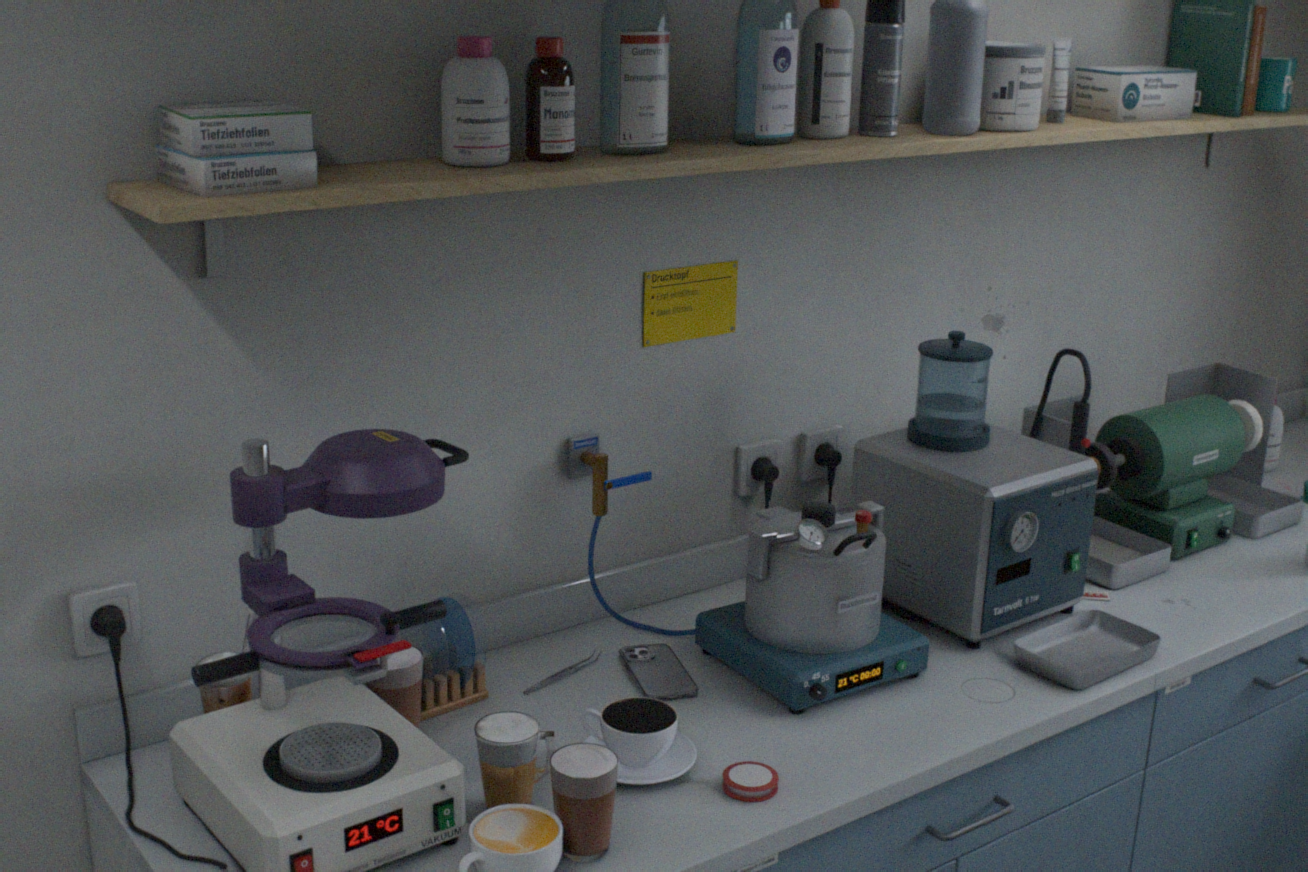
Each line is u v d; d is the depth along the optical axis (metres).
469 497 2.086
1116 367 2.887
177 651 1.887
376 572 2.030
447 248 1.960
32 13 1.584
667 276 2.182
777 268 2.306
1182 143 2.822
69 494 1.751
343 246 1.873
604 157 1.934
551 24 1.961
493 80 1.799
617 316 2.152
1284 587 2.431
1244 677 2.318
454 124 1.810
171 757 1.735
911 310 2.506
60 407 1.717
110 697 1.850
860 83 2.304
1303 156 3.078
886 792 1.839
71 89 1.630
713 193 2.194
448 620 2.102
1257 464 2.756
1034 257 2.656
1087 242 2.733
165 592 1.856
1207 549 2.580
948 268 2.532
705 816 1.763
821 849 1.814
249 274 1.810
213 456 1.846
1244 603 2.368
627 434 2.221
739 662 2.074
